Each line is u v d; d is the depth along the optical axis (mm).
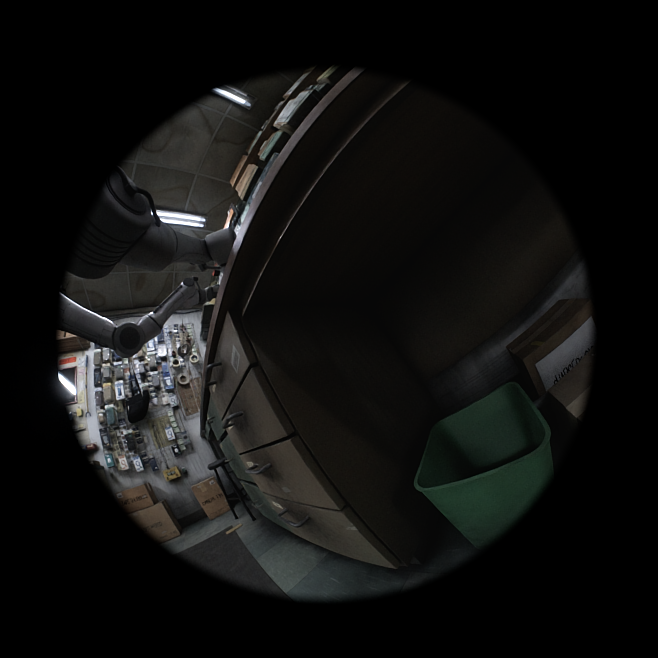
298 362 348
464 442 297
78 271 62
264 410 275
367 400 397
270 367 300
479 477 127
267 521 629
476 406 286
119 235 83
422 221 436
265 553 357
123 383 1004
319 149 159
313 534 279
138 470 701
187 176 918
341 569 222
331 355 424
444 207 418
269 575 232
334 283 492
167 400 1309
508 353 457
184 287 543
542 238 277
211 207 1334
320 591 154
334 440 278
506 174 287
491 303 453
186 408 1417
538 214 260
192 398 1523
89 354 852
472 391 557
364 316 708
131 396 1050
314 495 230
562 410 130
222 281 290
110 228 69
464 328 527
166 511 604
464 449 295
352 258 433
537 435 138
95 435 589
